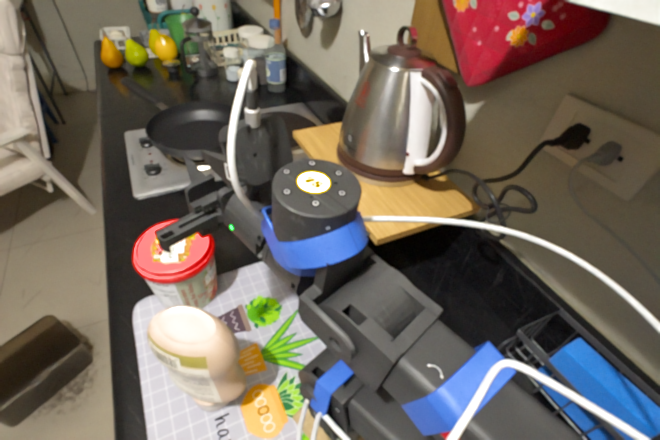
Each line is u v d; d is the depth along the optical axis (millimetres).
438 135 625
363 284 266
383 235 492
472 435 207
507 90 480
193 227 321
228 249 661
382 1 664
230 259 644
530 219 500
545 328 500
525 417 212
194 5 1383
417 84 473
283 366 505
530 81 447
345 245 242
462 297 603
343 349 254
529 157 391
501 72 458
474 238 582
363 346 244
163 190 769
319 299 275
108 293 591
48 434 1186
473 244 588
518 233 312
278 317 561
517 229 525
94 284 1616
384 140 520
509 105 483
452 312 581
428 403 222
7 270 1655
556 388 215
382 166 544
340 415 346
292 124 958
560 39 392
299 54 1077
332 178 253
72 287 1601
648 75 342
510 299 546
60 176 1704
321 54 946
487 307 590
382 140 521
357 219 253
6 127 1524
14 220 1887
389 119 503
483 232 487
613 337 438
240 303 576
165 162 847
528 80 449
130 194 763
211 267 532
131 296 581
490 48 459
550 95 429
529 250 515
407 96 486
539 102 444
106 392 1285
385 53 492
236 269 629
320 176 253
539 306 500
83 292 1584
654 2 155
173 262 490
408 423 310
